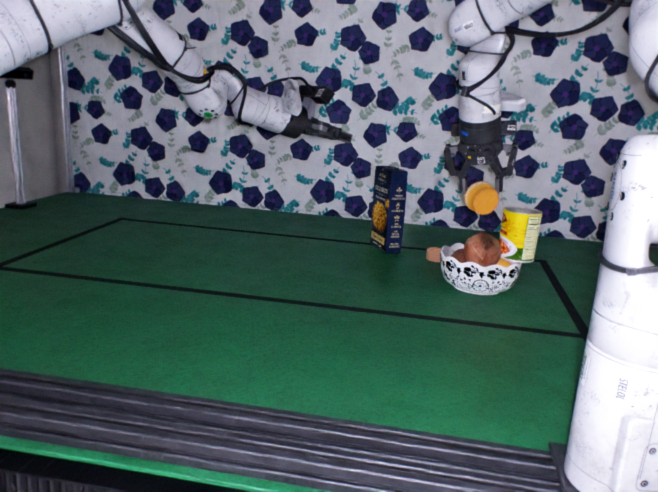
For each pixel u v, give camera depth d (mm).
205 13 1750
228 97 1189
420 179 1755
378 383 788
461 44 945
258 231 1582
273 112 1187
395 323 1000
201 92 1078
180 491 563
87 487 568
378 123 1737
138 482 572
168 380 763
